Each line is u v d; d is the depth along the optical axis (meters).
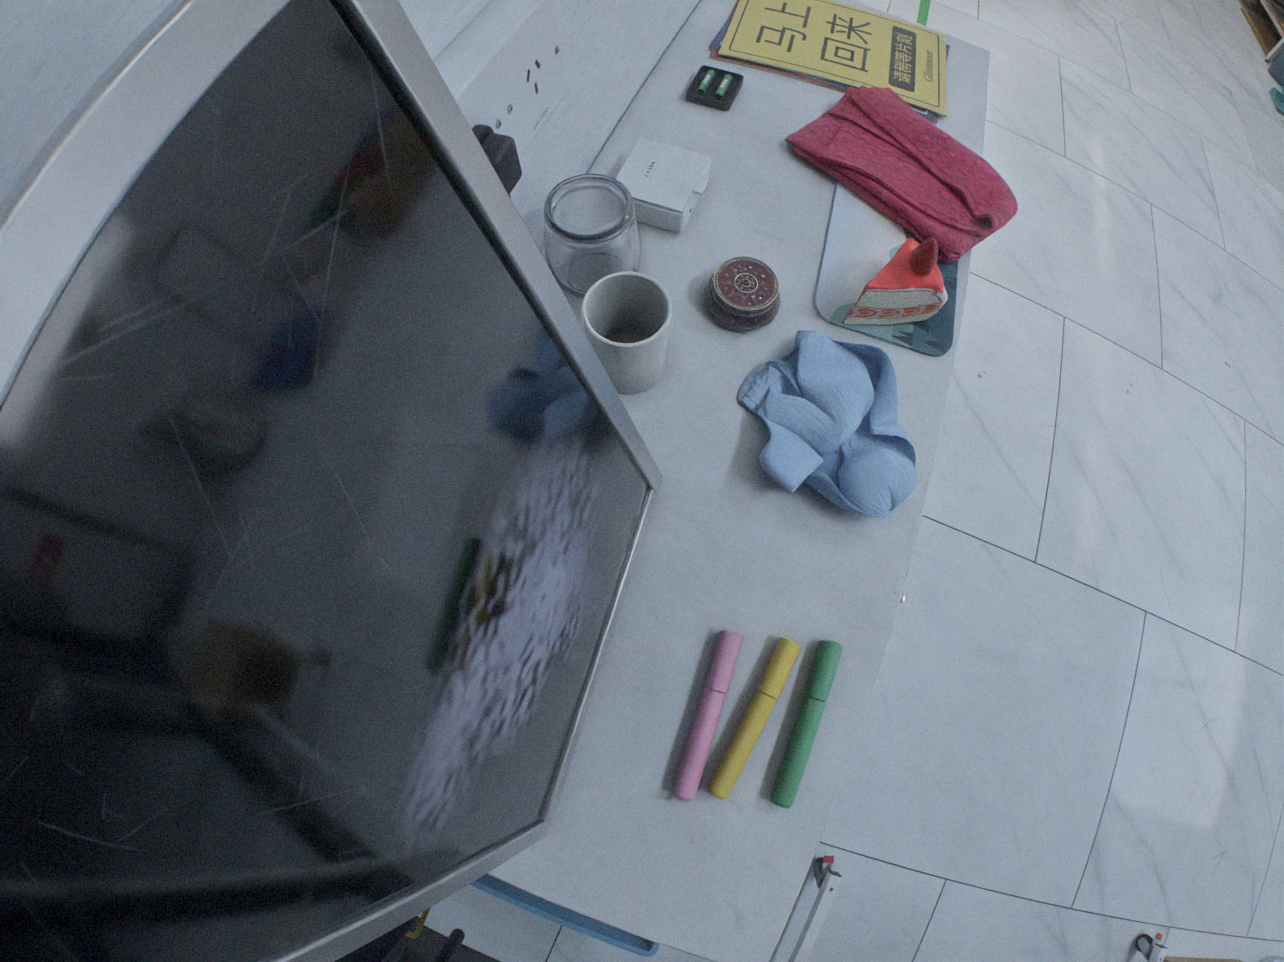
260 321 0.113
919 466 0.453
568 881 0.376
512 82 0.294
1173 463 1.281
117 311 0.082
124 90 0.067
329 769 0.164
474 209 0.170
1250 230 1.528
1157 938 0.916
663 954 1.025
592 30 0.413
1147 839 1.035
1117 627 1.175
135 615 0.098
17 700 0.074
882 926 1.026
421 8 0.235
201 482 0.108
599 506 0.343
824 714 0.405
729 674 0.398
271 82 0.095
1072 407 1.324
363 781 0.182
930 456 0.455
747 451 0.457
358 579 0.164
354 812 0.180
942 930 1.015
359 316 0.140
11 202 0.058
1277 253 1.505
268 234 0.108
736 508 0.446
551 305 0.226
